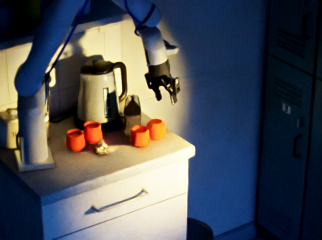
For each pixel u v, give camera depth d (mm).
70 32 2830
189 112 3758
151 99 3616
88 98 3218
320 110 3645
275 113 3897
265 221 4153
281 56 3768
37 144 2988
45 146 3019
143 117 3363
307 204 3863
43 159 3026
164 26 3518
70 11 2778
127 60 3476
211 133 3875
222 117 3878
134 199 3062
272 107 3904
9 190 3107
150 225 3209
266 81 3895
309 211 3863
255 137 4041
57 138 3213
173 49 3058
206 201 4013
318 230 3841
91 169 3017
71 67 3327
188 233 3891
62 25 2794
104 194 3033
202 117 3811
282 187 3983
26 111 2931
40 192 2883
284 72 3778
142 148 3149
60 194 2900
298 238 3973
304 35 3613
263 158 4049
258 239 4256
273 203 4068
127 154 3110
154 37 2981
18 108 2947
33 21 3014
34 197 2902
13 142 3134
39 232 2971
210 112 3827
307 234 3912
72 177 2969
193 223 3865
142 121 3334
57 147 3153
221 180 4018
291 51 3699
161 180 3159
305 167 3815
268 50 3831
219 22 3671
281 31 3727
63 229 2987
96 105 3220
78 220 3010
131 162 3060
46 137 3022
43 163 3015
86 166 3035
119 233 3138
